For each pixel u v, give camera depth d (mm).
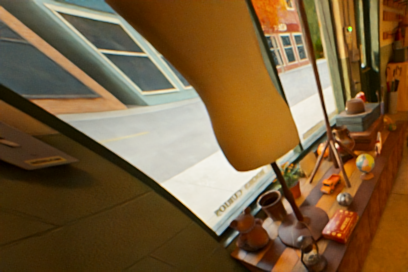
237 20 486
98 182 614
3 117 522
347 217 1094
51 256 587
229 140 589
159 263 767
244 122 575
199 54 460
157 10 413
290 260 999
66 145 572
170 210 767
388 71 3442
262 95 588
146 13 415
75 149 581
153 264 751
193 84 507
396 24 3538
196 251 891
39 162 526
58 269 599
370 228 1468
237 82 524
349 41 1881
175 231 796
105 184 623
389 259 1480
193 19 432
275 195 1233
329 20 1697
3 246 544
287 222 1164
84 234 614
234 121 562
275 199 1252
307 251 810
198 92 522
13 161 508
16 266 560
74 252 609
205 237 923
